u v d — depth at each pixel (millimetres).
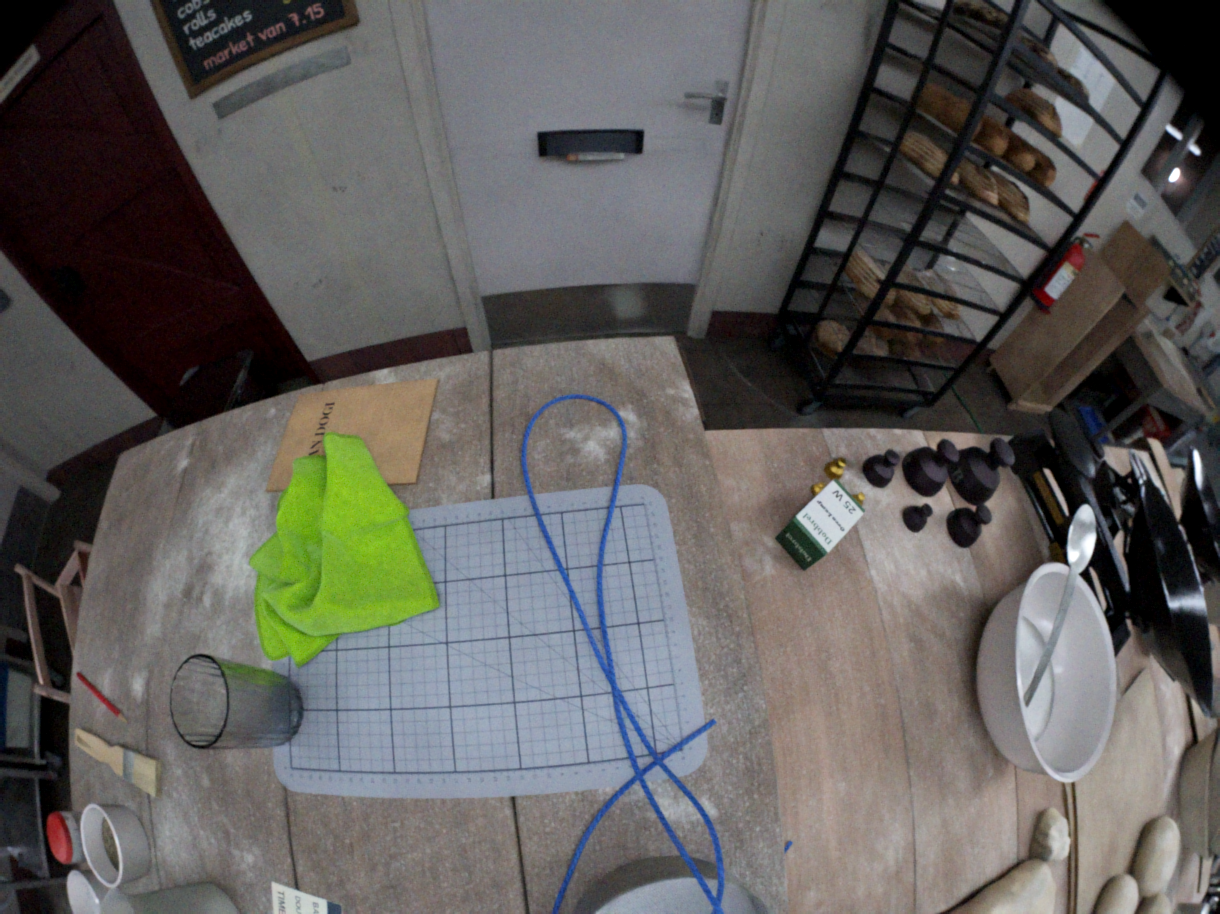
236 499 385
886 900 319
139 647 327
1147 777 287
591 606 344
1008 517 476
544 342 1707
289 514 342
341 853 275
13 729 784
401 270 1249
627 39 621
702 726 309
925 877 323
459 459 393
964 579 444
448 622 339
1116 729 332
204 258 979
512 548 360
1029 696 344
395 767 300
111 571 357
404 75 624
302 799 289
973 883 309
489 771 301
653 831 287
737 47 617
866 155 861
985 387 1721
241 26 315
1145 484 288
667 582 350
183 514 381
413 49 559
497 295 1459
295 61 485
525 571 353
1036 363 1389
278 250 1026
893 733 385
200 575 356
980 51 347
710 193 1106
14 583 1212
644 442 398
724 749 307
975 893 303
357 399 418
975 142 508
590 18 559
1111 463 531
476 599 346
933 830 342
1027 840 316
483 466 390
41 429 1174
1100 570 379
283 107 595
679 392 419
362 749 304
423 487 384
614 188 1090
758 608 436
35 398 999
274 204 869
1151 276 609
